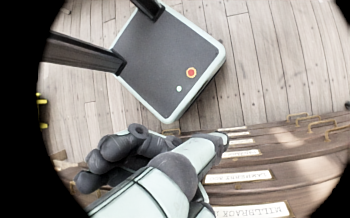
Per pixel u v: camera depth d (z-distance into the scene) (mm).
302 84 821
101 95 1093
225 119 911
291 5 826
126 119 1049
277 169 314
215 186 295
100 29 1096
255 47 875
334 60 778
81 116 1142
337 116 613
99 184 74
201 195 67
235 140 571
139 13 733
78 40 541
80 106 1143
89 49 548
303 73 819
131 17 743
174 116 703
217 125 921
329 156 305
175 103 697
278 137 518
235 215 204
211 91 927
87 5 1132
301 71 821
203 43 668
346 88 763
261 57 866
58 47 406
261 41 865
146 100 727
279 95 848
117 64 710
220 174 337
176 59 694
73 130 1167
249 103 883
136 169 91
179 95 693
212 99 926
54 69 1221
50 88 1237
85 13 1135
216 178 322
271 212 194
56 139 1229
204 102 936
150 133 90
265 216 189
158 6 667
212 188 289
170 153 57
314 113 807
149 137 86
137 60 735
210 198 258
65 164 977
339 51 769
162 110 711
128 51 746
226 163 400
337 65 774
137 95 738
